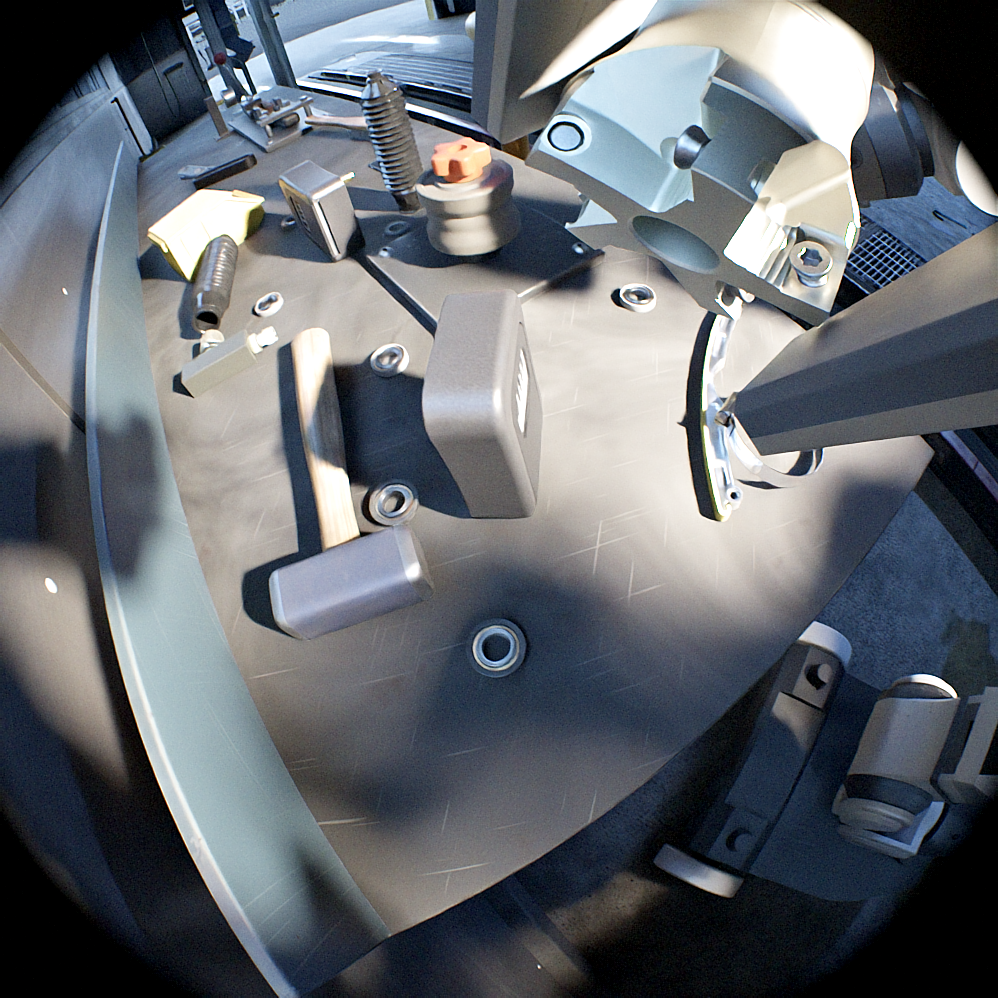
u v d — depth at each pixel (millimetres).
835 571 290
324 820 263
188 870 273
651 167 56
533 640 304
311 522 364
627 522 331
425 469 371
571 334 414
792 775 785
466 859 245
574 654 296
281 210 621
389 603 306
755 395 62
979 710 329
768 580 297
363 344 444
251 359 453
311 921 174
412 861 247
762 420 62
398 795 268
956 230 1807
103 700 322
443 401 251
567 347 408
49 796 193
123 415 350
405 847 252
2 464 321
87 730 278
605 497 341
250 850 182
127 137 2271
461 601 322
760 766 810
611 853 931
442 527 348
